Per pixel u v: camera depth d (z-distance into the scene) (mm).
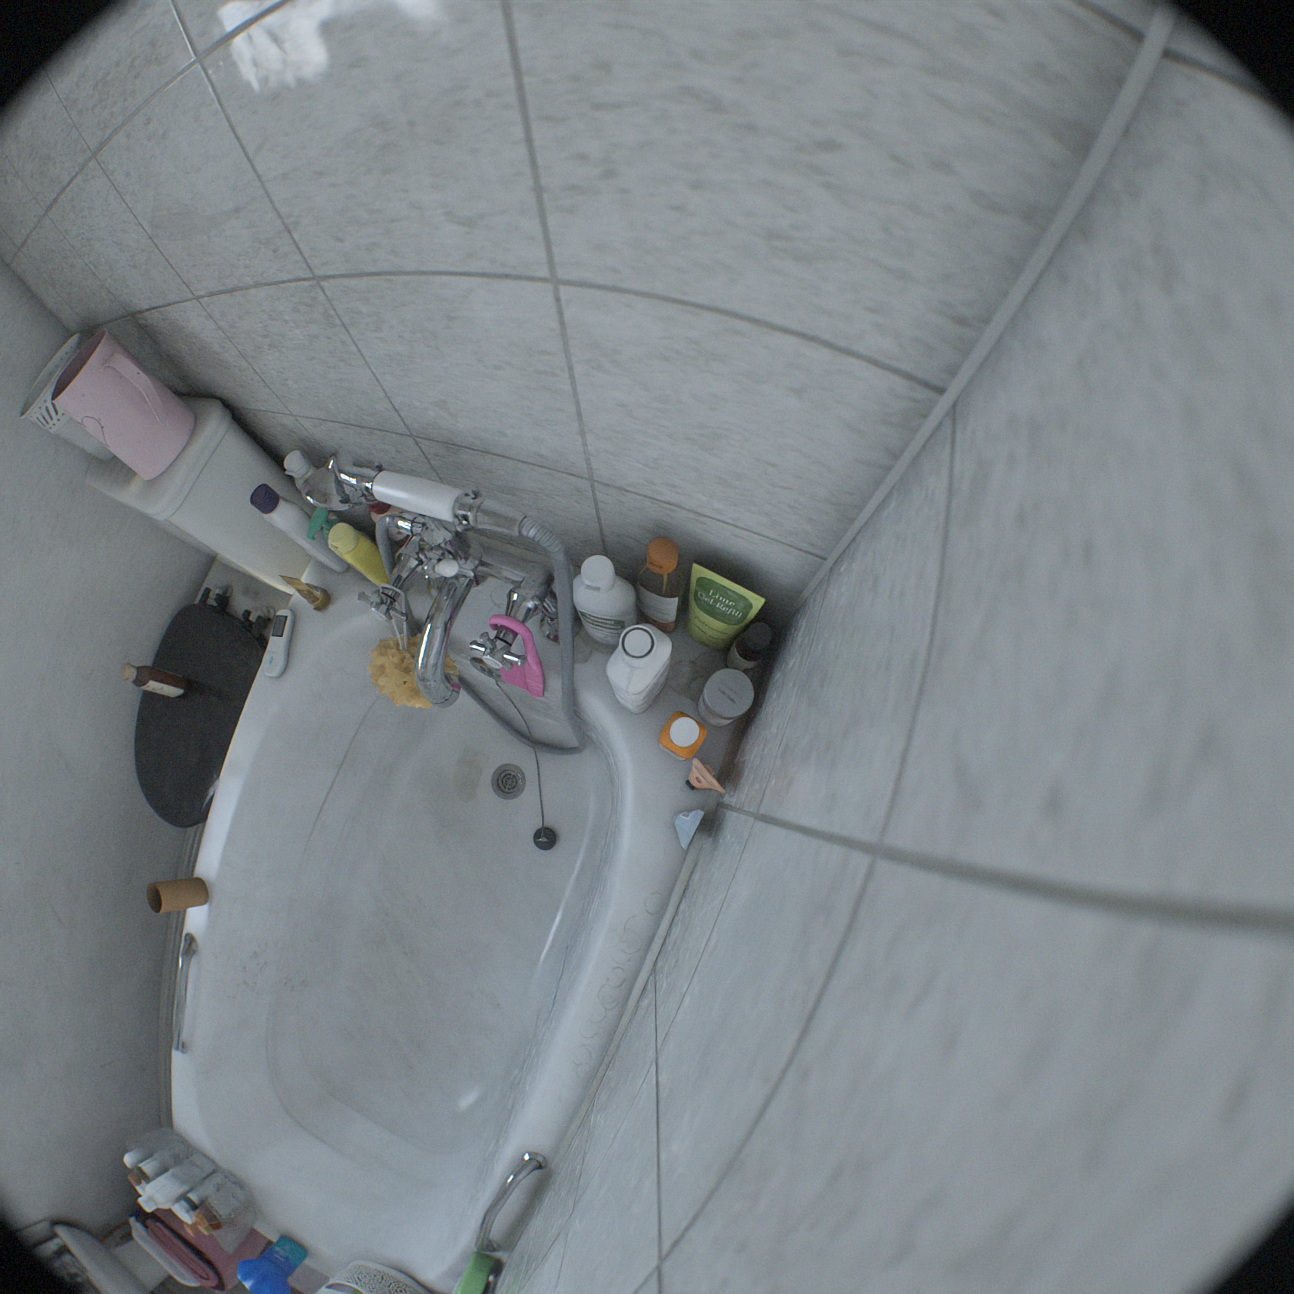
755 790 383
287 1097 606
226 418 458
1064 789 76
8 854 377
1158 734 55
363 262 224
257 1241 509
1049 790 80
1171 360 54
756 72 88
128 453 359
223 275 235
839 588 342
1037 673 97
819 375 226
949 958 88
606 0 66
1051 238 98
